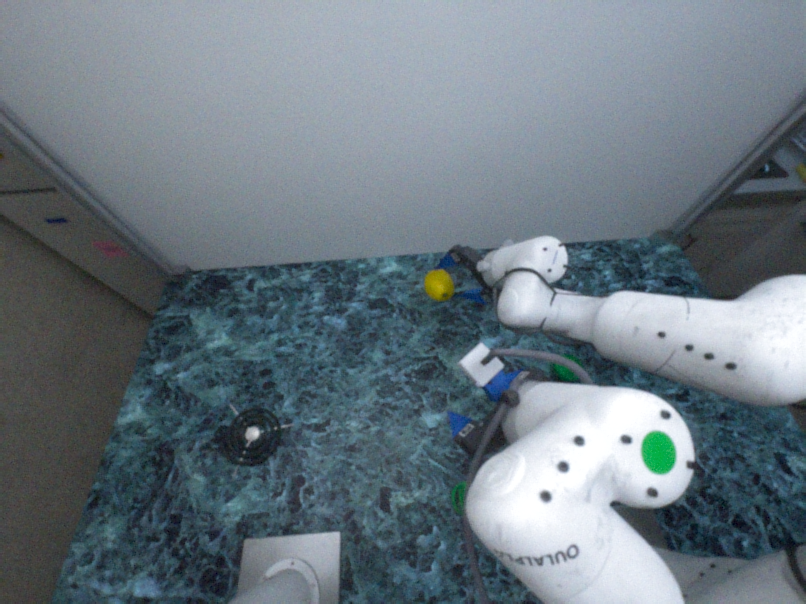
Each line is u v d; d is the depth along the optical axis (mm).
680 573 438
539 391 278
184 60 530
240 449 737
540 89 612
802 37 564
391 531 650
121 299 1436
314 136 660
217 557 635
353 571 618
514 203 861
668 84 620
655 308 311
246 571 612
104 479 711
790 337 230
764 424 733
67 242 1040
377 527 654
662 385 785
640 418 194
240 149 673
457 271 979
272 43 520
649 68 593
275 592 485
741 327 248
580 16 518
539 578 176
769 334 235
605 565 172
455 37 531
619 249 1006
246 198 783
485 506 191
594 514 180
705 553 617
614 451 189
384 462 715
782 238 1375
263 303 939
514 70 580
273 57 536
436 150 708
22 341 1044
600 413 202
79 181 692
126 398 804
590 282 945
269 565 615
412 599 595
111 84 552
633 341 319
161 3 467
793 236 1367
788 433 721
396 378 813
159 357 859
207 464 722
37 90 550
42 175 647
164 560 634
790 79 626
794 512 646
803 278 270
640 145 734
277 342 873
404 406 777
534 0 496
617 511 645
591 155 748
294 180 749
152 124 615
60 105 574
